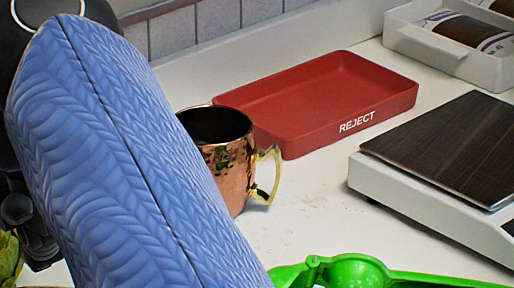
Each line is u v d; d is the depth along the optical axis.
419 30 1.702
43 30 0.774
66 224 0.721
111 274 0.694
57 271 1.325
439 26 1.725
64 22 0.777
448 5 1.808
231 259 0.696
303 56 1.712
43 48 0.768
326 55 1.675
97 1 0.805
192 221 0.702
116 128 0.733
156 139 0.736
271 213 1.414
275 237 1.375
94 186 0.718
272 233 1.381
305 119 1.585
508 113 1.469
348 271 1.233
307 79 1.664
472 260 1.337
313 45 1.717
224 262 0.691
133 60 0.783
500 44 1.680
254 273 0.701
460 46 1.661
